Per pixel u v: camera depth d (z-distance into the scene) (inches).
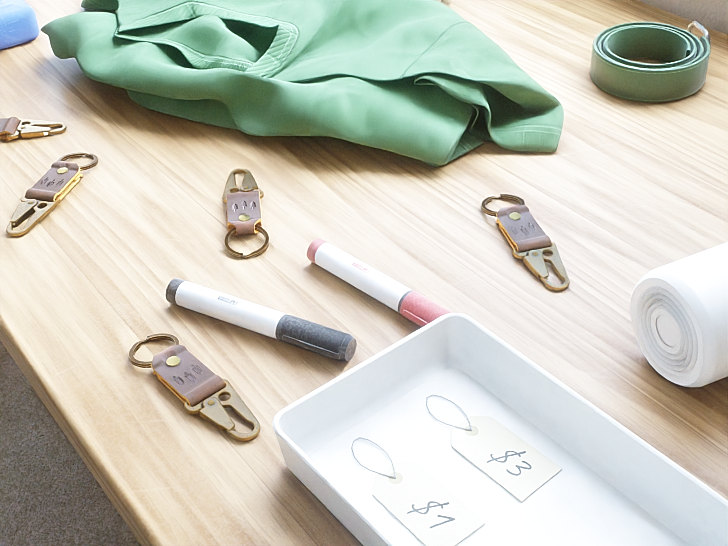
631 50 35.38
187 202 29.47
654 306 22.36
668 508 19.61
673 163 30.17
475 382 22.86
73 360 24.19
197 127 32.99
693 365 21.68
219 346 24.39
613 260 26.51
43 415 64.13
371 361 21.82
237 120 31.93
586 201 28.74
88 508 58.04
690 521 19.28
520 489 20.31
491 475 20.62
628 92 33.06
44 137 32.84
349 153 31.32
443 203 28.93
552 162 30.46
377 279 25.19
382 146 30.06
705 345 21.02
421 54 31.80
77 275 26.86
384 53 32.17
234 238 27.94
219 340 24.57
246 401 22.87
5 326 25.33
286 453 20.44
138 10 36.16
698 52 33.73
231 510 20.41
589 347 23.87
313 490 20.23
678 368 22.21
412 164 30.67
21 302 26.04
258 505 20.49
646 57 35.52
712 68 34.93
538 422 21.75
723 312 21.02
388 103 30.48
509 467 20.77
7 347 25.90
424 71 30.55
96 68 33.57
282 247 27.52
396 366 22.43
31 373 24.19
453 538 19.42
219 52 33.98
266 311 24.33
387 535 19.59
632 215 28.10
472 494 20.31
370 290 25.26
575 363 23.45
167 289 25.36
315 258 26.43
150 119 33.54
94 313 25.57
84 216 29.09
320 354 23.74
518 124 31.25
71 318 25.44
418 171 30.34
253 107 31.78
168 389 23.27
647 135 31.51
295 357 23.98
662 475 19.47
